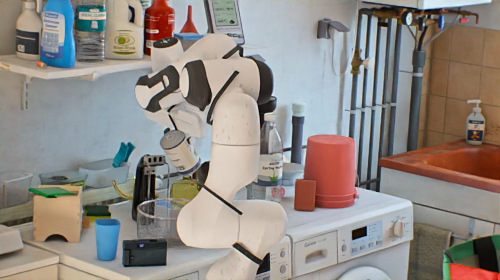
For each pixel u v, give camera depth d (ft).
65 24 11.269
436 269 15.146
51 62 11.374
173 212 11.557
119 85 13.113
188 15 13.319
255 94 9.726
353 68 15.838
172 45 11.006
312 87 15.512
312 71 15.456
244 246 9.641
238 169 9.479
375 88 16.236
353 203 13.248
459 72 17.021
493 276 7.906
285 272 12.019
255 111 9.505
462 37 16.921
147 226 11.902
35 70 11.189
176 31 13.593
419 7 14.904
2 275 10.660
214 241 9.557
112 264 10.952
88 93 12.814
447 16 17.059
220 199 9.491
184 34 12.535
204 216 9.503
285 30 14.940
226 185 9.495
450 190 15.099
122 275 10.688
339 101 15.969
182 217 9.560
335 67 15.784
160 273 10.800
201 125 11.365
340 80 15.908
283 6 14.836
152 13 12.171
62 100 12.575
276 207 9.720
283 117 15.197
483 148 16.573
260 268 11.731
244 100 9.462
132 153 13.425
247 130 9.451
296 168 14.040
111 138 13.160
